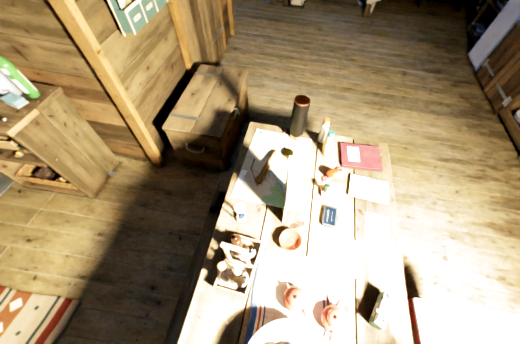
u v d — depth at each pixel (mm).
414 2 4455
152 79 1839
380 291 939
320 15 3950
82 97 1626
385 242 1051
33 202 1859
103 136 1957
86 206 1864
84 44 1234
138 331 1443
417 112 2724
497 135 2585
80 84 1532
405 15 4131
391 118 2641
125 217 1833
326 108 2668
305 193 1168
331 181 1215
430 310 939
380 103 2773
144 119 1824
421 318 921
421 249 1829
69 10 1106
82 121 1684
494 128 2645
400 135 2501
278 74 2969
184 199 1948
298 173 1230
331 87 2886
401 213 1992
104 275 1601
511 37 2754
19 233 1725
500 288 1707
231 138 2054
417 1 4488
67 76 1496
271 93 2756
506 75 2716
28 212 1813
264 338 799
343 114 2630
